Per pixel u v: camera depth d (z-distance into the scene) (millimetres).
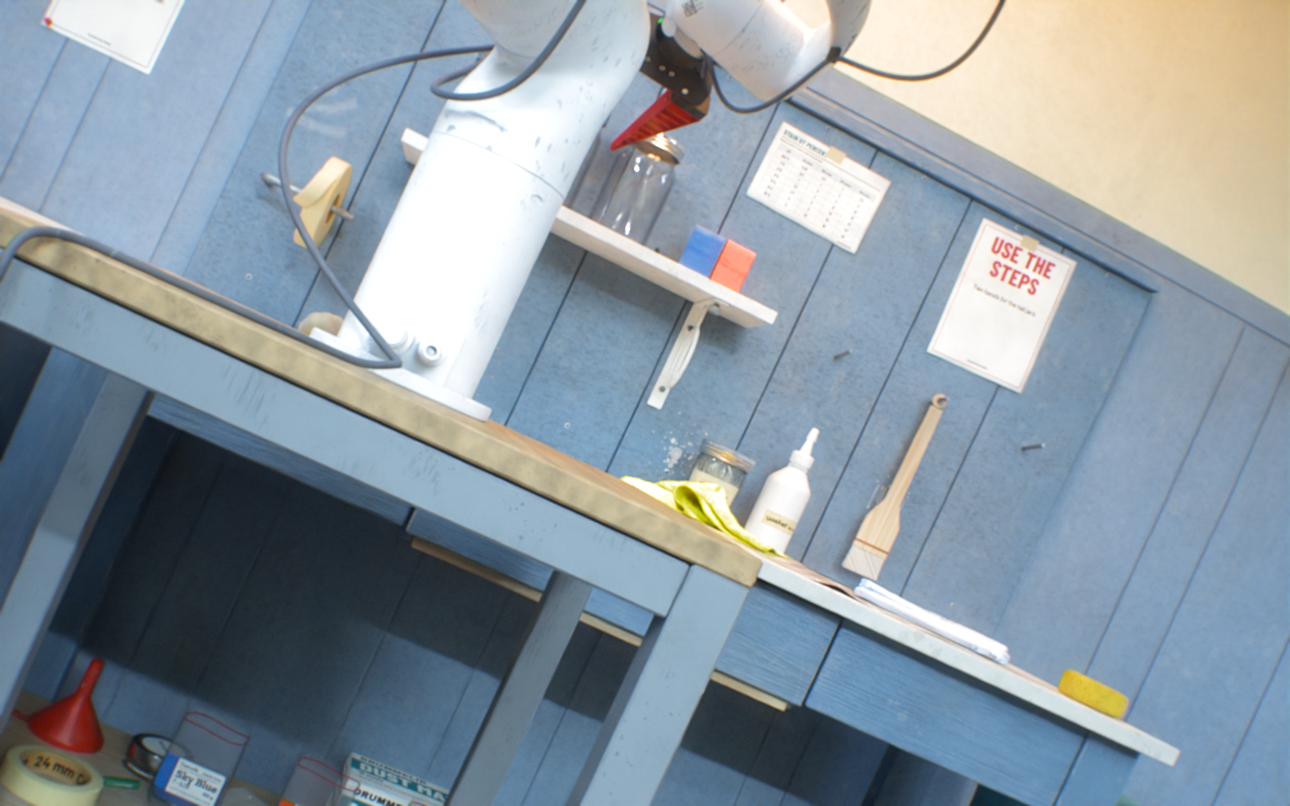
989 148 1741
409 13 1608
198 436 1176
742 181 1684
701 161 1671
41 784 1259
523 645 1039
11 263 572
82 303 578
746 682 1259
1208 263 1796
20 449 1151
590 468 939
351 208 1615
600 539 618
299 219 740
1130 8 1755
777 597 1257
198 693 1648
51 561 982
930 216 1718
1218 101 1782
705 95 1297
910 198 1712
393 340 727
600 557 619
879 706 1283
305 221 1497
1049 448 1763
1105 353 1765
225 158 1607
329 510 1654
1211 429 1813
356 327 784
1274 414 1825
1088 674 1813
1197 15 1769
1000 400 1749
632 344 1675
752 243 1687
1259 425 1824
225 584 1643
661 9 1668
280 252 1607
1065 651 1806
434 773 1696
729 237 1683
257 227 1601
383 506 1203
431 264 772
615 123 1652
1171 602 1823
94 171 1587
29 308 575
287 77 1594
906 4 1712
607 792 625
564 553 616
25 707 1489
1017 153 1747
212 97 1600
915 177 1711
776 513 1603
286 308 1612
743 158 1678
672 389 1686
